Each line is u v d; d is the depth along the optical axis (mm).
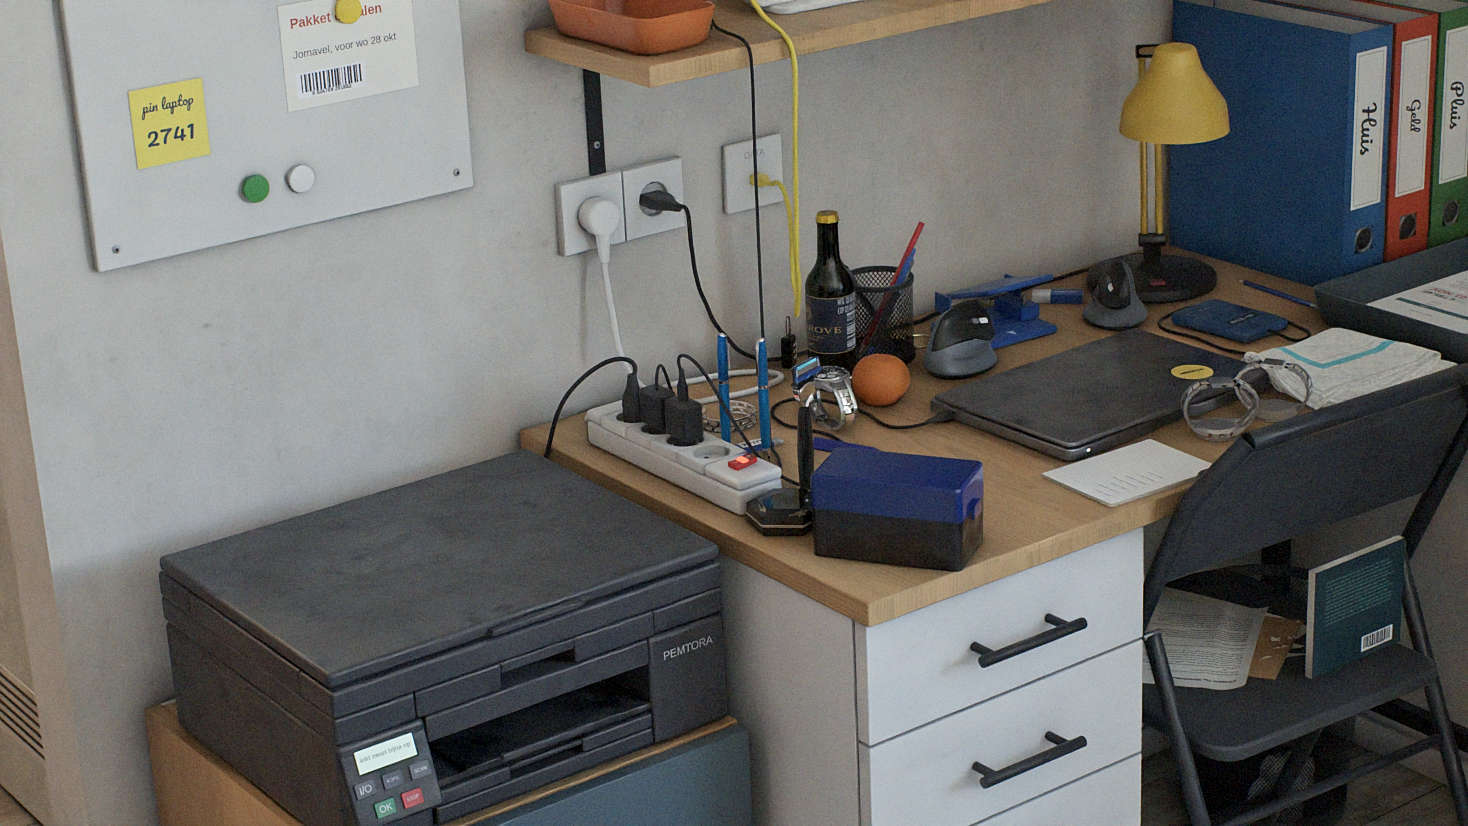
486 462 2784
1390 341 2976
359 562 2554
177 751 2656
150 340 2616
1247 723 2792
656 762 2554
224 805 2587
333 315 2733
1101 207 3361
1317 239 3207
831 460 2547
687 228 2885
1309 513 2783
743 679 2656
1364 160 3159
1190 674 2900
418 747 2398
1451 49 3202
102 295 2573
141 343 2611
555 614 2449
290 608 2461
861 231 3132
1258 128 3241
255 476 2727
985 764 2609
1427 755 3587
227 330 2664
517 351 2882
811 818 2617
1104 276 3139
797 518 2583
